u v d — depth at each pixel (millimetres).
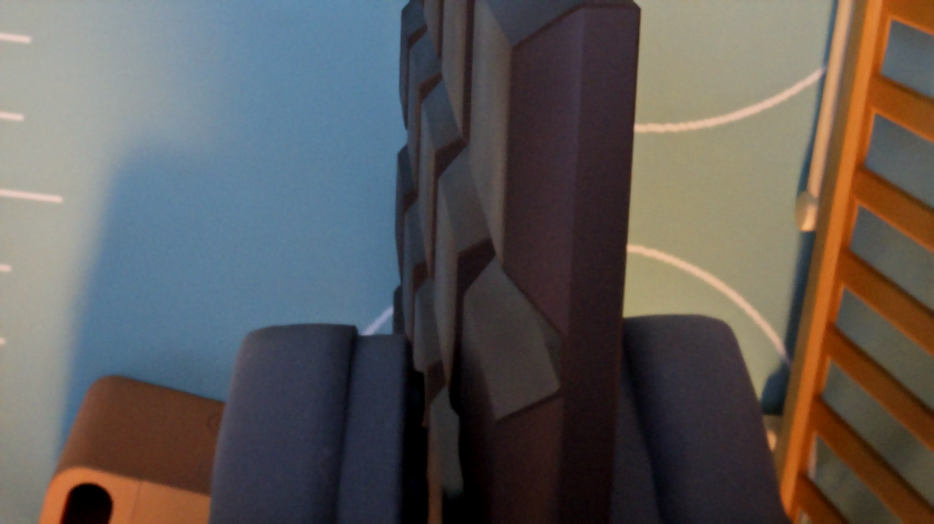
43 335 192
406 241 159
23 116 187
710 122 192
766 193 194
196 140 189
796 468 194
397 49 188
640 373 84
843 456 182
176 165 189
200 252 191
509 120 69
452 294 97
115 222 190
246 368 88
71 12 185
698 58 191
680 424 80
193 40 187
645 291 196
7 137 187
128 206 190
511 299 82
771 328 197
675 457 77
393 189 191
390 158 191
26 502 196
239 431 82
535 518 71
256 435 81
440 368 122
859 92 186
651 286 195
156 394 191
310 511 74
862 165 186
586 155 67
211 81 188
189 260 191
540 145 68
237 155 189
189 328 193
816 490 189
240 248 192
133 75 187
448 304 100
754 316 197
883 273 197
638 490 75
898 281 197
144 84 187
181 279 192
